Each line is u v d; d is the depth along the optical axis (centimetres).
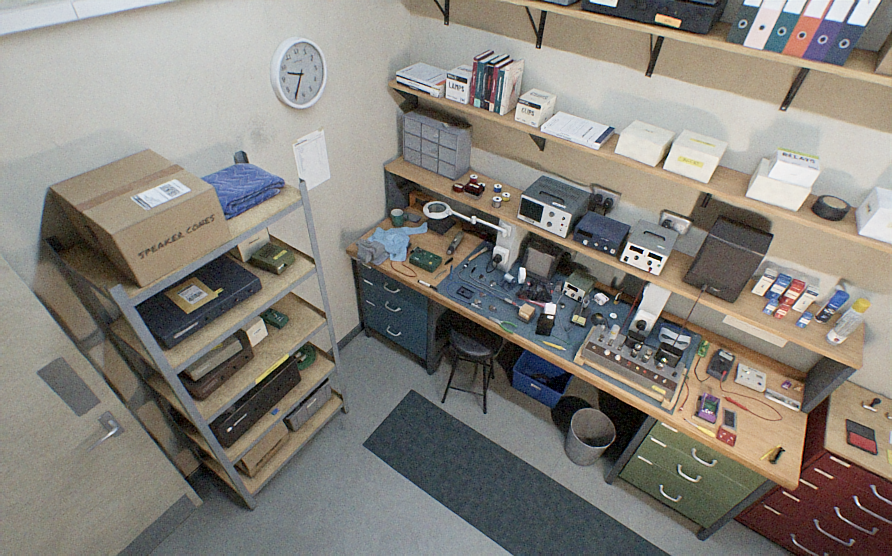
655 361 229.2
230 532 257.9
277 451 275.5
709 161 193.5
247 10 183.0
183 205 150.0
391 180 301.3
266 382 239.5
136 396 217.3
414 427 307.6
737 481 221.7
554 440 306.1
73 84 147.1
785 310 209.5
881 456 204.7
